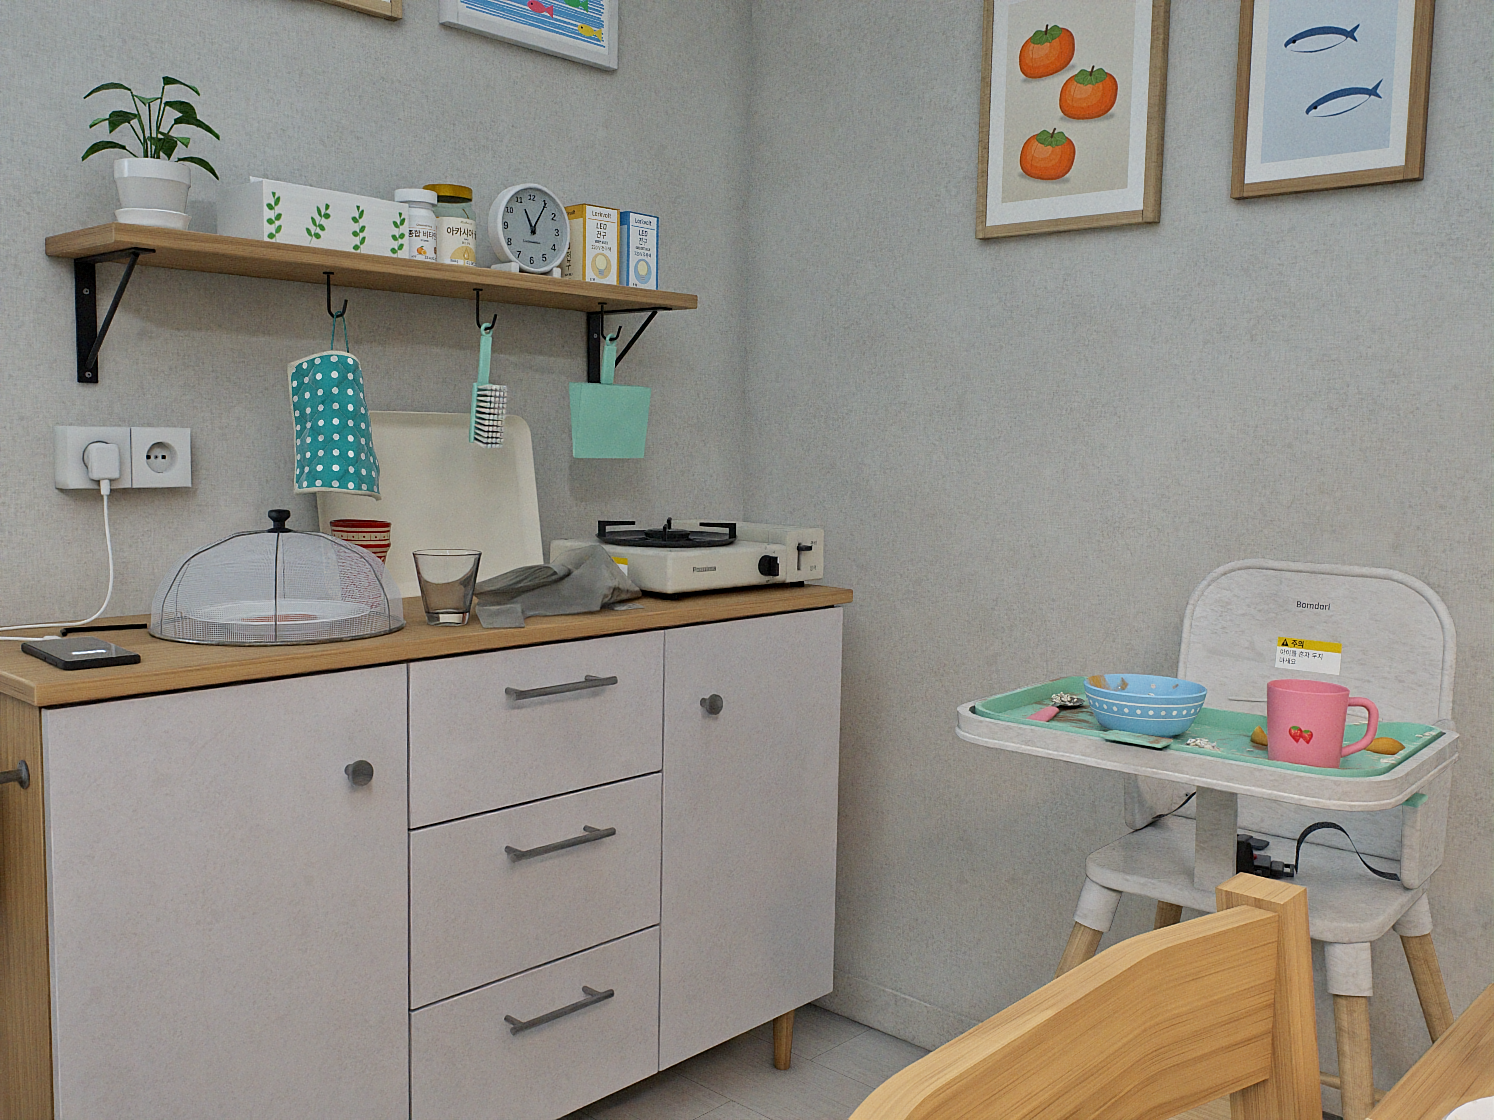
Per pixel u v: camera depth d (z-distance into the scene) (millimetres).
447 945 1609
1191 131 1876
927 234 2189
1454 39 1643
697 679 1890
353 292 1881
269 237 1603
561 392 2168
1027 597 2100
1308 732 1188
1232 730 1374
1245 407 1846
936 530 2210
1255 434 1839
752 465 2485
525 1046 1711
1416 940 1525
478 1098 1662
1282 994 623
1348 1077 1317
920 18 2175
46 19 1562
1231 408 1860
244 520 1789
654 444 2329
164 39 1663
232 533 1778
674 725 1864
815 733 2095
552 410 2158
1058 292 2032
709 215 2383
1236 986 609
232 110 1733
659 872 1865
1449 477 1675
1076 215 1984
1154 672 1961
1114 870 1489
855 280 2296
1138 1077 571
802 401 2393
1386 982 1761
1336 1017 1340
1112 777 2017
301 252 1603
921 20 2174
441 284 1812
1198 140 1870
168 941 1354
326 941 1487
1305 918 641
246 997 1422
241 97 1740
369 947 1529
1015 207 2053
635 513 2309
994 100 2067
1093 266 1990
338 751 1479
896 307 2240
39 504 1599
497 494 2064
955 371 2167
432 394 1989
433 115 1953
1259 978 618
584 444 1993
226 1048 1410
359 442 1679
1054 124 2000
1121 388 1971
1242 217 1834
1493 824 1663
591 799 1761
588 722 1746
